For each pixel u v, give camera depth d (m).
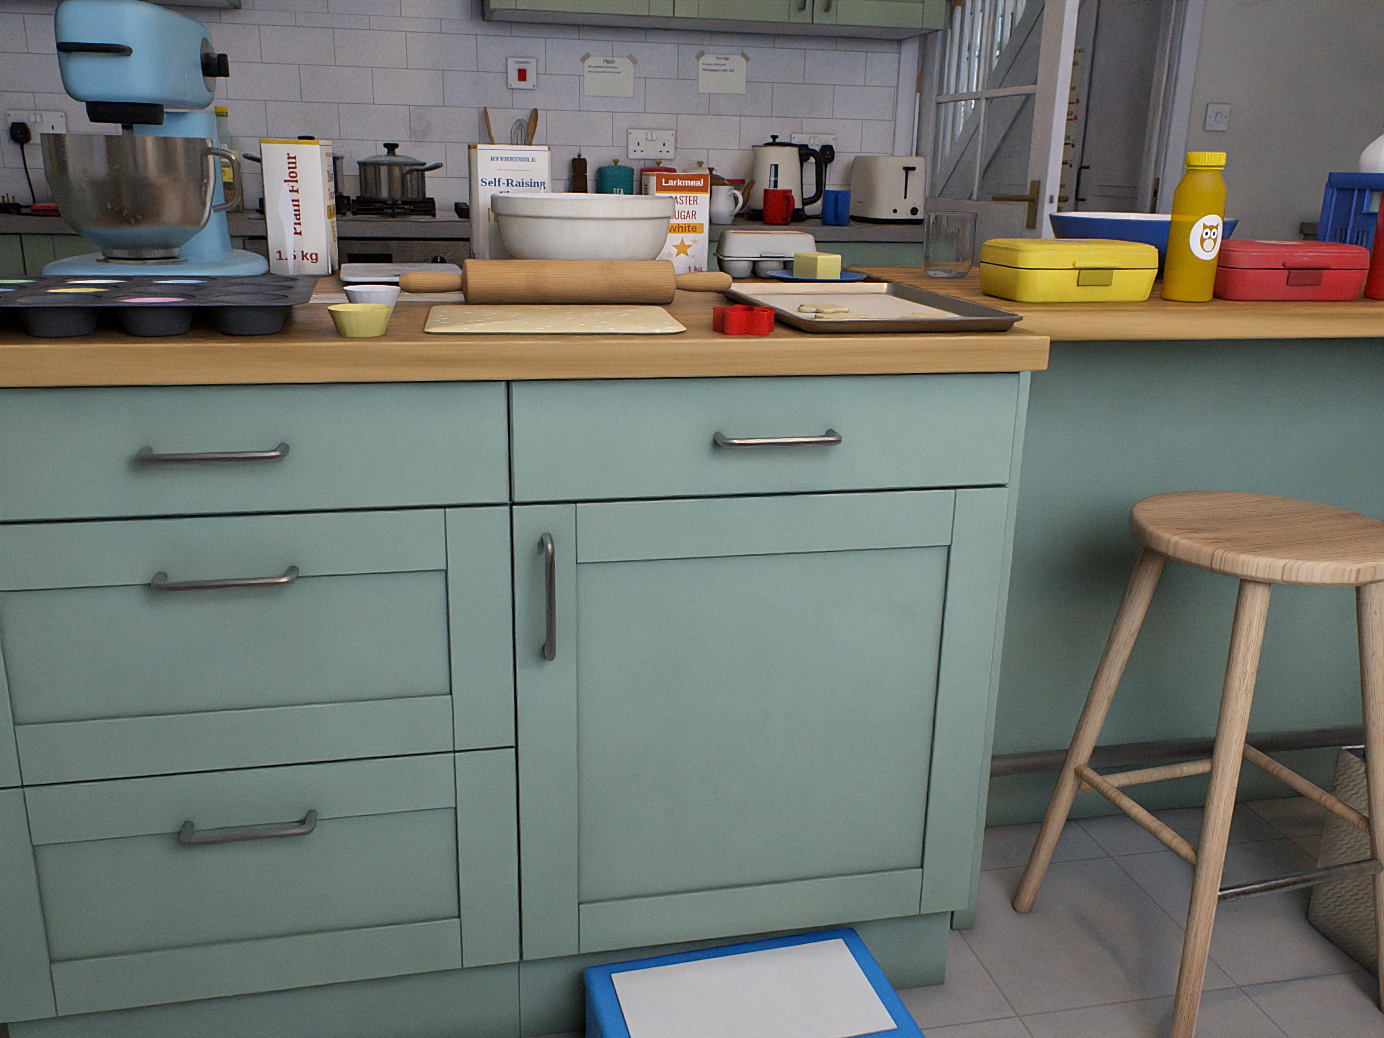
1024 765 1.810
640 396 1.291
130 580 1.233
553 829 1.418
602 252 1.630
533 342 1.231
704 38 3.675
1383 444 2.016
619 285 1.520
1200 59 4.038
